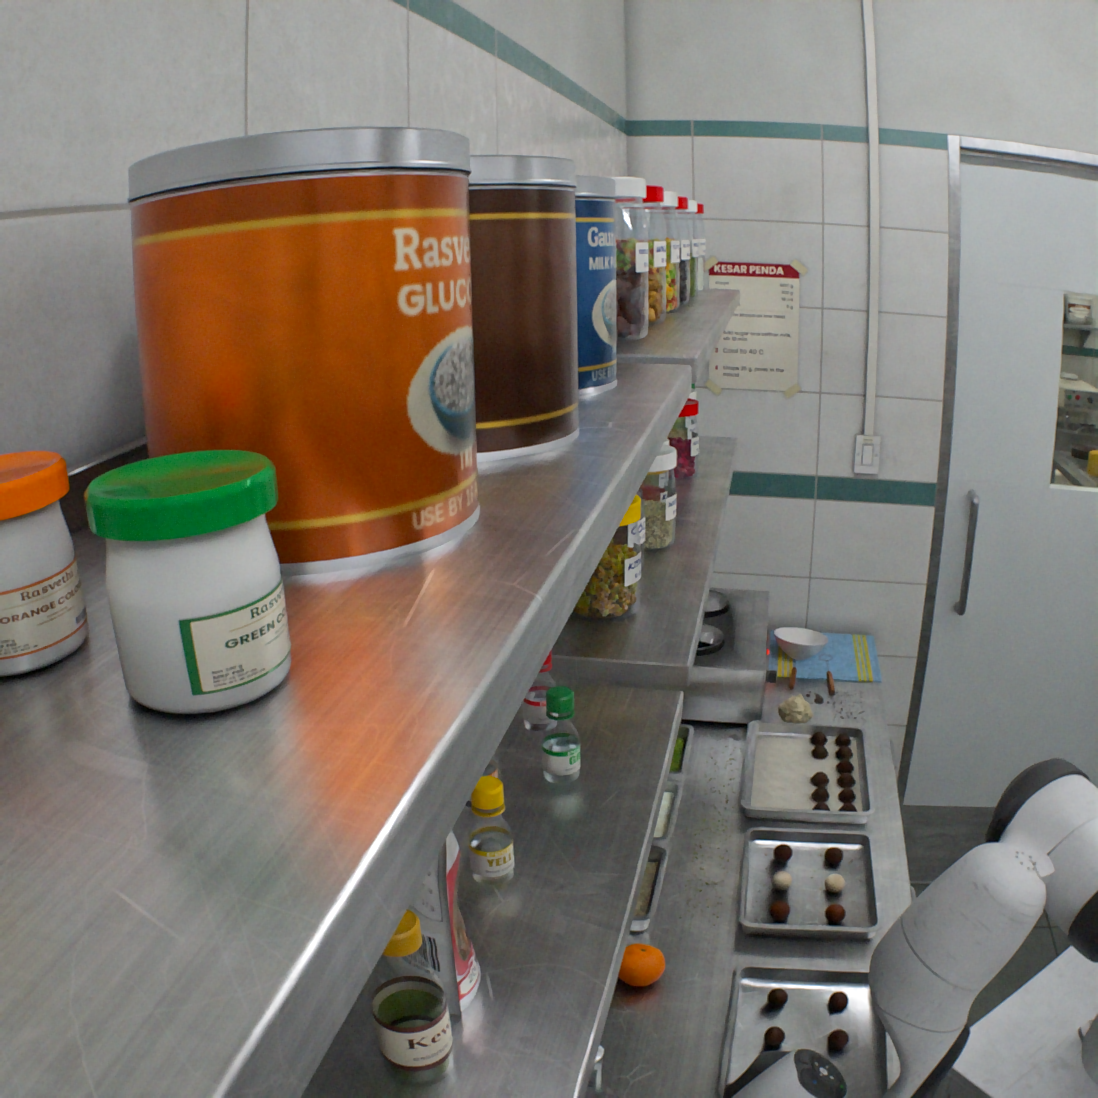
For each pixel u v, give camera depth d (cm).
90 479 43.3
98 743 23.8
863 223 200.3
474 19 96.7
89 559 38.6
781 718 191.5
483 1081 50.8
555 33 133.5
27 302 38.7
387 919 20.4
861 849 148.2
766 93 194.9
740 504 229.0
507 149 114.1
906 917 75.3
